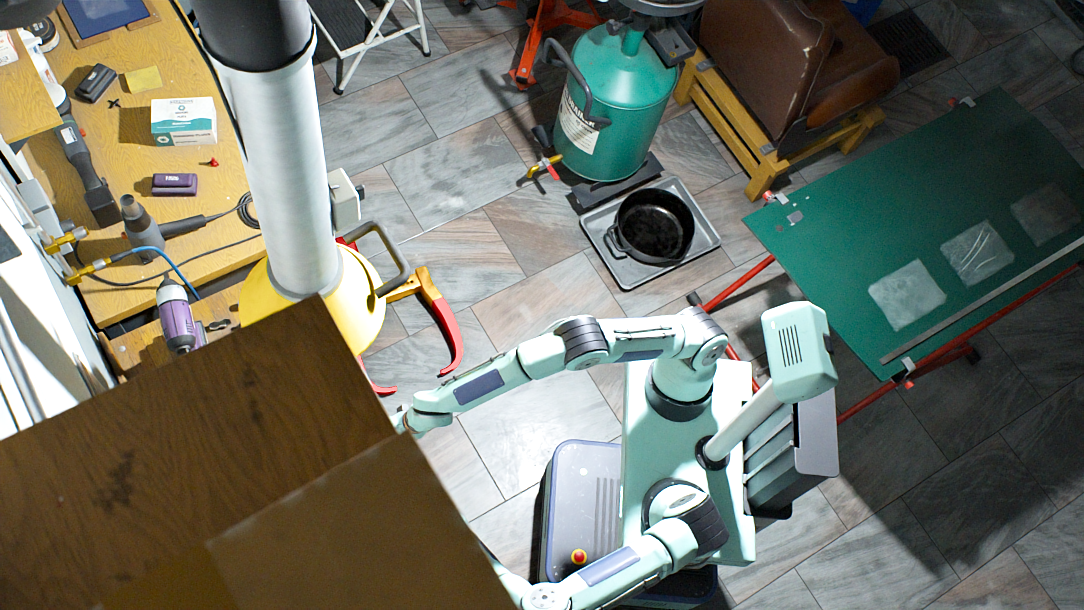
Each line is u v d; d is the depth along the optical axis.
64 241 2.216
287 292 1.871
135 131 2.741
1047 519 3.592
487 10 4.213
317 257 1.764
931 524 3.525
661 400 2.422
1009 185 3.087
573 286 3.728
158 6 2.921
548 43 3.230
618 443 3.498
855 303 2.844
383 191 3.790
